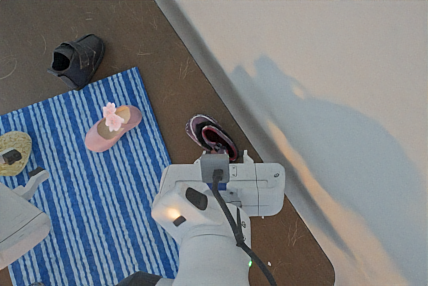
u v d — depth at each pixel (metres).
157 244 0.462
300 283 0.453
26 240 0.276
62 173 0.484
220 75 0.617
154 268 0.455
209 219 0.265
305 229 0.468
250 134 0.716
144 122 0.499
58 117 0.502
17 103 0.511
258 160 0.490
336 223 0.455
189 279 0.224
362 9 0.148
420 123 0.158
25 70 0.522
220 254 0.244
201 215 0.265
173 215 0.277
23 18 0.541
